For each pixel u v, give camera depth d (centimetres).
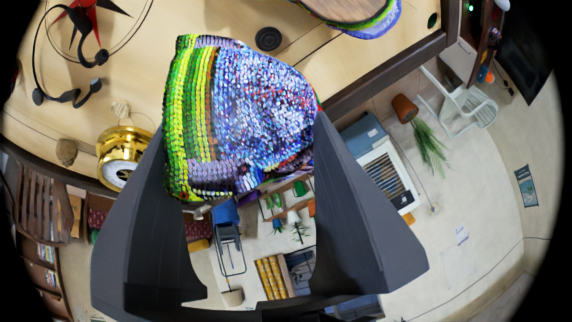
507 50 31.1
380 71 26.6
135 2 9.2
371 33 12.0
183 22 13.8
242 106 7.5
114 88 15.4
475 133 120.7
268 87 8.2
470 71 74.1
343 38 21.2
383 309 134.2
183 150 6.7
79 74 10.7
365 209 5.4
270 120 8.2
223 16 14.9
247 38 18.1
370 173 165.3
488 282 58.6
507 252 54.3
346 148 7.0
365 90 28.9
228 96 7.3
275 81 8.5
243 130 7.4
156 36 13.6
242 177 7.8
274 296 190.5
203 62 7.3
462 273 90.2
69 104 12.1
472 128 124.0
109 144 19.2
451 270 100.8
